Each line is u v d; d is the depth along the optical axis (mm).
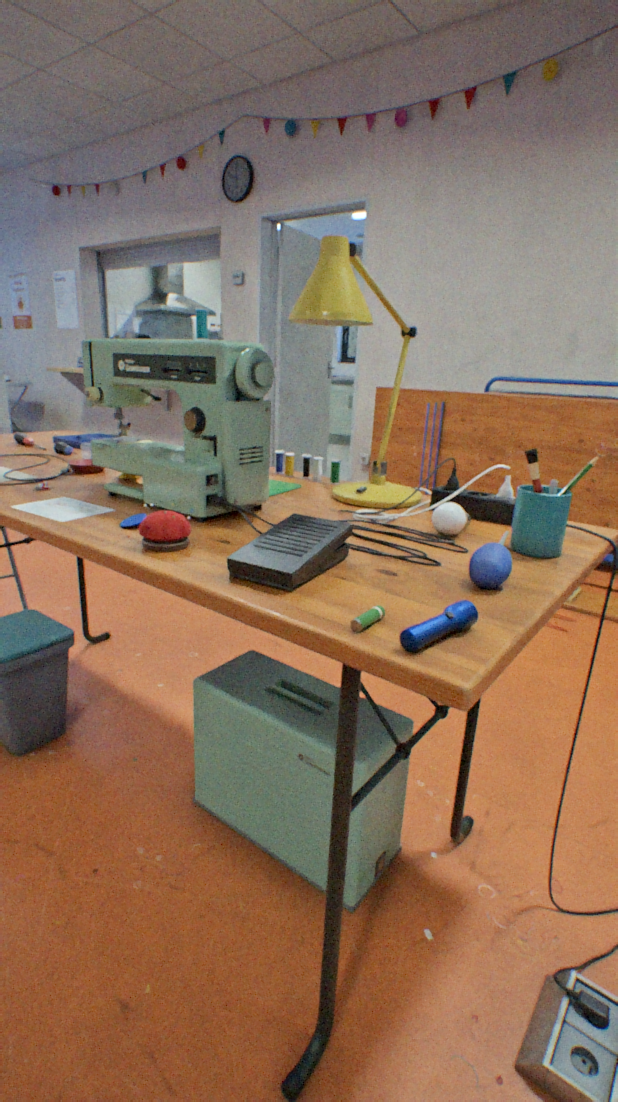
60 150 5394
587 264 3011
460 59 3170
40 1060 850
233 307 4553
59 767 1458
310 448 5345
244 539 858
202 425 946
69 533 848
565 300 3110
